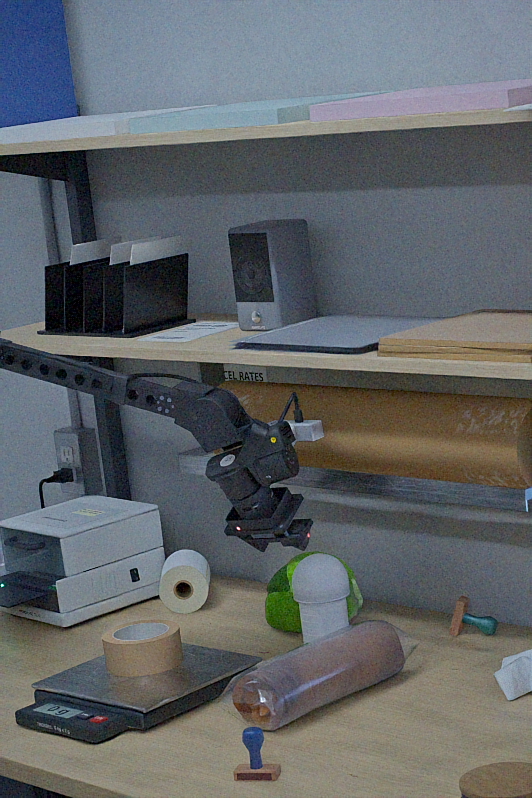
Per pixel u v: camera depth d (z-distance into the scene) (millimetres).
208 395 2729
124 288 3105
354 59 2968
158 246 3134
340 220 3059
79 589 3209
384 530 3134
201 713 2734
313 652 2681
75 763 2599
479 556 3001
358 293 3064
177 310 3199
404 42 2891
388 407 2779
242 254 3011
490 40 2779
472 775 2164
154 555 3307
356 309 3075
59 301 3277
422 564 3090
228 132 2773
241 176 3194
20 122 3285
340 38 2979
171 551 3525
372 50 2938
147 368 3465
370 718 2636
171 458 3471
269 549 3338
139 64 3312
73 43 3421
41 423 3720
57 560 3401
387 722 2613
